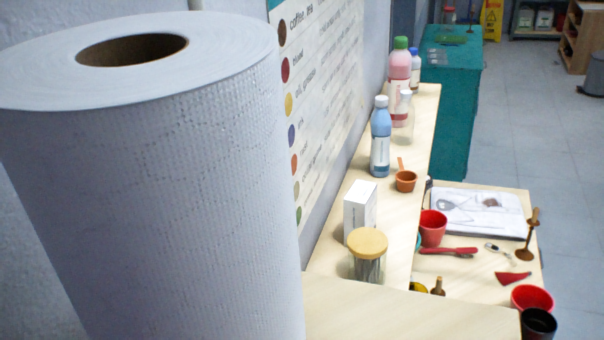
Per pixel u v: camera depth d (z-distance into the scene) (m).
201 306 0.177
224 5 0.471
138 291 0.167
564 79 4.616
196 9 0.410
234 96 0.146
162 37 0.190
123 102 0.129
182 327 0.180
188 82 0.138
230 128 0.150
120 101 0.129
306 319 0.347
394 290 0.366
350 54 1.060
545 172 3.263
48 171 0.141
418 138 1.302
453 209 1.645
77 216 0.149
